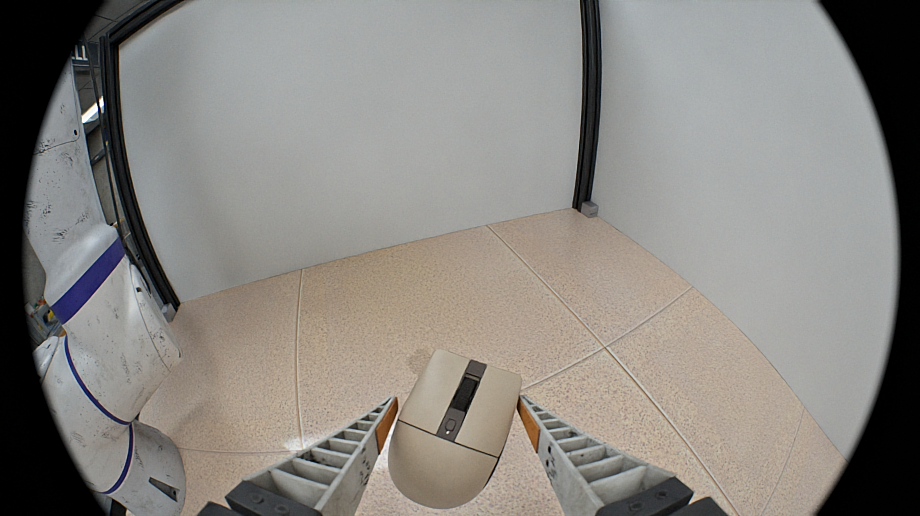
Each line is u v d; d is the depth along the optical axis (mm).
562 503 71
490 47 523
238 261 547
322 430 313
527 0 471
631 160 626
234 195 475
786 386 213
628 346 417
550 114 667
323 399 357
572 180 806
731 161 350
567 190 818
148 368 150
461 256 656
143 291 174
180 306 492
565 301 522
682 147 465
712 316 434
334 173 556
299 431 305
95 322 78
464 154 647
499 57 543
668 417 290
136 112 220
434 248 687
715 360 346
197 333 428
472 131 623
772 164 248
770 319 296
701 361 354
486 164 681
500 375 159
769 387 239
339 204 595
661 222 586
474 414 142
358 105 501
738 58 220
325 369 403
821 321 150
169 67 228
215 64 303
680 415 285
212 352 394
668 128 483
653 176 574
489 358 426
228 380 351
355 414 342
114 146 194
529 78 595
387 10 405
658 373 360
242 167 456
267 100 412
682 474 203
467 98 576
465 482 123
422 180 643
